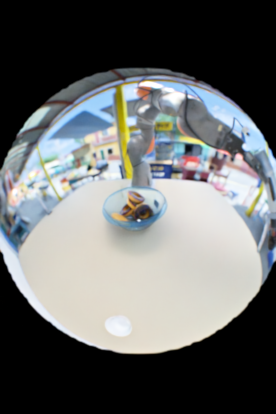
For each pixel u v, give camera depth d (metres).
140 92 0.169
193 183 0.789
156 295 0.184
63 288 0.171
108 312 0.140
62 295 0.146
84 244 0.337
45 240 0.339
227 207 0.452
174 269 0.241
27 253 0.230
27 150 0.965
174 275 0.225
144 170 0.657
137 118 0.354
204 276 0.198
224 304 0.083
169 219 0.425
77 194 0.802
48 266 0.224
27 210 2.729
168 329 0.084
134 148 0.530
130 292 0.196
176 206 0.506
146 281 0.221
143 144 0.521
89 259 0.283
